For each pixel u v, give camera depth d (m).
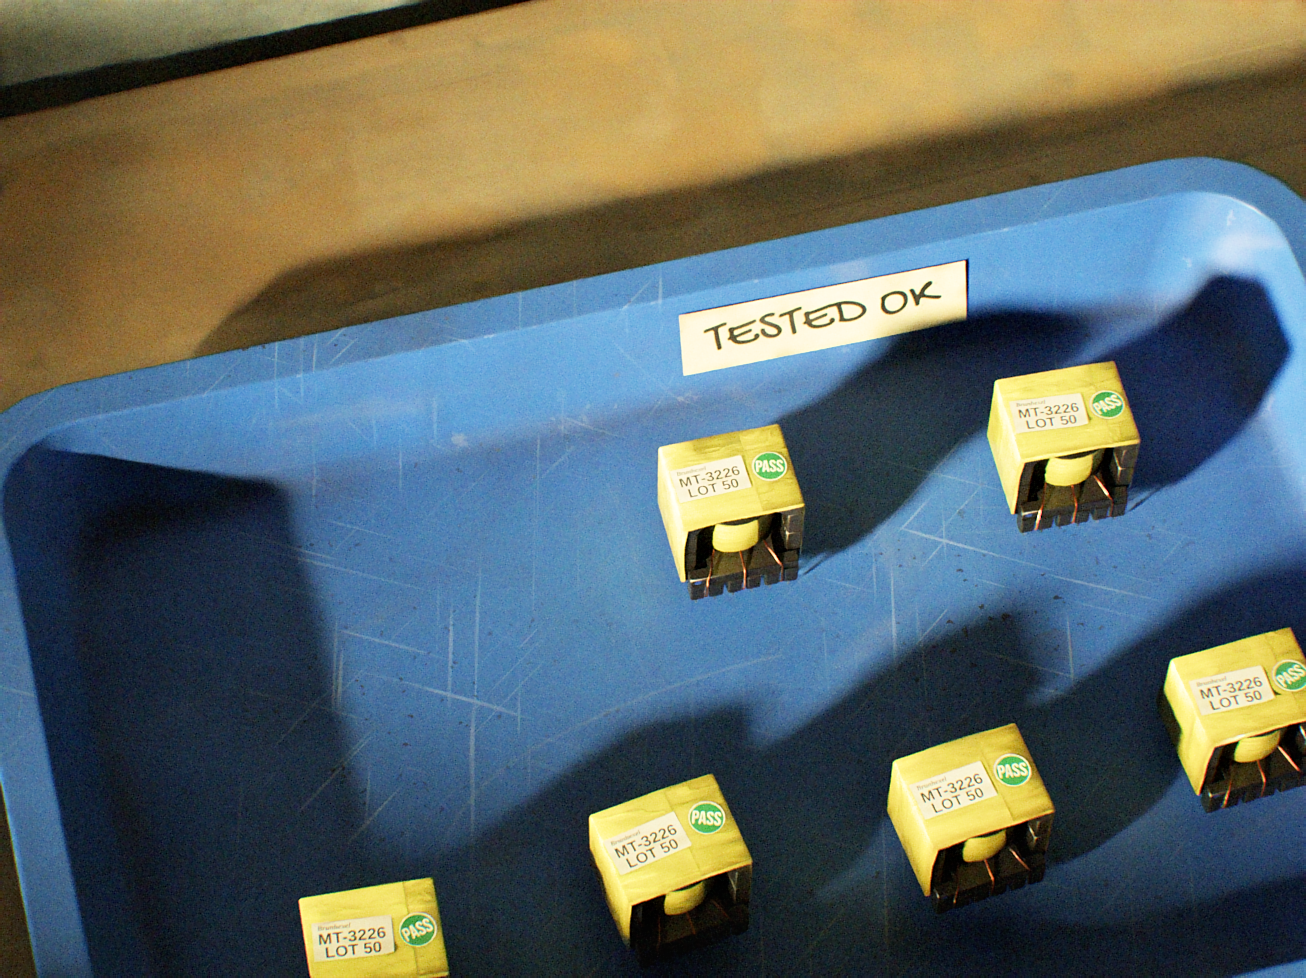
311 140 1.037
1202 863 0.911
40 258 1.013
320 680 0.938
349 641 0.944
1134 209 0.990
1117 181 0.992
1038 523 0.955
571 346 0.970
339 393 0.960
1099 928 0.901
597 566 0.958
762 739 0.930
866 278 0.981
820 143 1.039
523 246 1.018
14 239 1.017
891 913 0.903
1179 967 0.896
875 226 0.983
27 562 0.932
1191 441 0.981
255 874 0.907
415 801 0.919
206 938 0.897
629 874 0.869
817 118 1.044
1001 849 0.896
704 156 1.035
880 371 0.993
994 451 0.964
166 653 0.942
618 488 0.971
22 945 0.898
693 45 1.058
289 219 1.022
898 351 0.995
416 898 0.864
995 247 0.985
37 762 0.890
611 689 0.937
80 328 1.000
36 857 0.876
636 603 0.952
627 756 0.926
